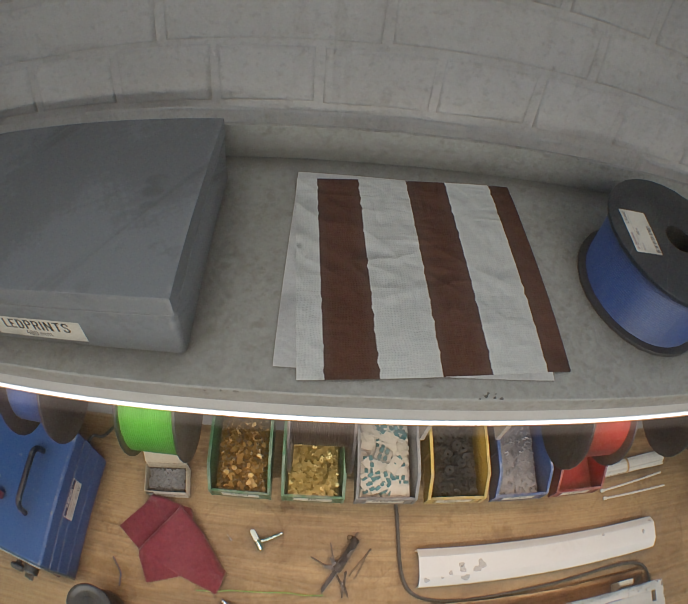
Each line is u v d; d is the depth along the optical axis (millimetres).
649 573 844
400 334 387
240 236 436
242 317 387
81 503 814
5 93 446
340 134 479
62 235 332
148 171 377
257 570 846
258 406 384
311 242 435
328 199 468
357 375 364
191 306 369
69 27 395
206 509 907
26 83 442
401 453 872
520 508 950
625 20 382
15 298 309
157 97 484
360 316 394
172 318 326
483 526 926
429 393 362
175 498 912
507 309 409
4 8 364
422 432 603
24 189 360
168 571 819
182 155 390
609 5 372
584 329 406
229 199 462
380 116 513
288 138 483
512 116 501
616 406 380
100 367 350
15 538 656
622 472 1000
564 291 430
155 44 433
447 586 849
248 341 375
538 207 493
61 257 320
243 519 904
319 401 362
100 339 350
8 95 450
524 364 379
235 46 442
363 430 894
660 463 996
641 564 842
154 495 889
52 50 414
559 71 449
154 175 374
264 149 494
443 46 440
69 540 755
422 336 387
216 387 351
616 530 883
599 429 563
